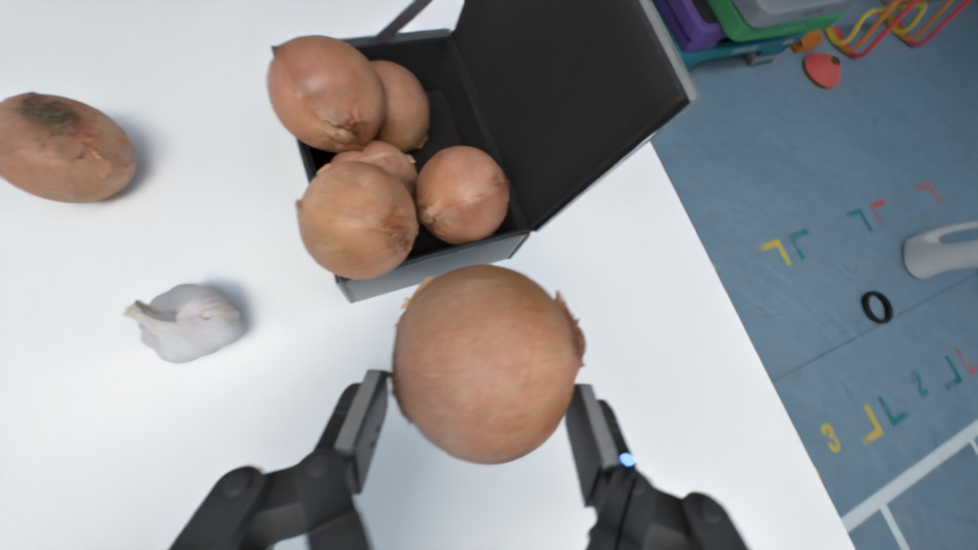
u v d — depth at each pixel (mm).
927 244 1395
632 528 93
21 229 280
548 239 368
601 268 372
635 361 353
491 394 109
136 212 299
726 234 1313
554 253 366
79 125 250
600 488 112
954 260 1321
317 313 307
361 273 223
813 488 356
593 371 342
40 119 238
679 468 335
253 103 343
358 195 205
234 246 308
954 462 1257
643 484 103
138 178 306
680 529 99
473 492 296
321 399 291
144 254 293
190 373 278
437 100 379
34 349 263
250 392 283
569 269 364
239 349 289
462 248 274
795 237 1373
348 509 91
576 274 365
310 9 382
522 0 241
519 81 261
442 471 296
